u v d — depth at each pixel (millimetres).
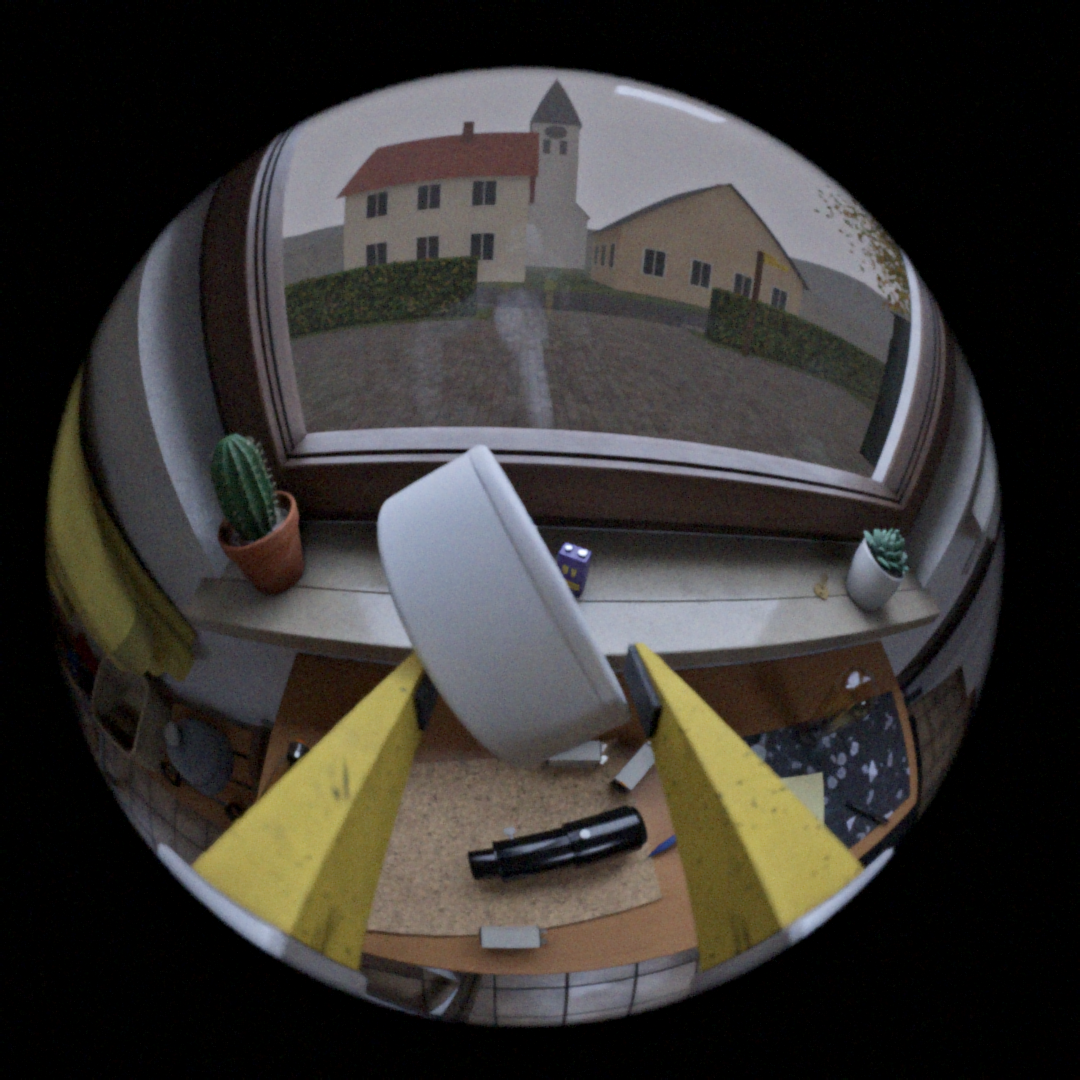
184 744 486
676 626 340
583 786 342
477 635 85
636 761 336
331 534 413
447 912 231
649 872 265
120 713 486
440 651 85
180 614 404
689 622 343
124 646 254
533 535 88
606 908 238
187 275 184
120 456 230
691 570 394
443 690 86
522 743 93
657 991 385
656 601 364
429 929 213
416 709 86
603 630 336
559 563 345
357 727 66
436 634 86
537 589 85
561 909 240
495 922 227
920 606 347
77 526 171
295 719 371
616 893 250
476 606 86
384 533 100
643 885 254
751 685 428
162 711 615
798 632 331
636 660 106
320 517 424
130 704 579
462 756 366
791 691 415
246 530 296
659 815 316
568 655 86
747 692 421
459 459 116
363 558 388
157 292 149
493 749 92
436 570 89
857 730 349
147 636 299
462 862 276
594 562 398
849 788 286
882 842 538
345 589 356
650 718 86
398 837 288
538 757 101
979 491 214
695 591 372
